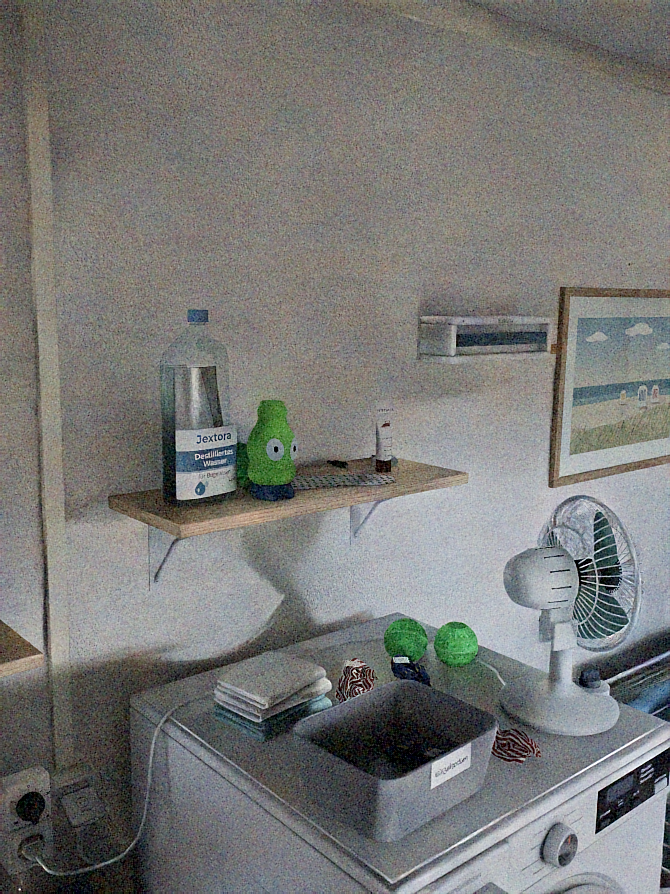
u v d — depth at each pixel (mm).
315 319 1577
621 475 2328
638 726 1294
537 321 1846
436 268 1761
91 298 1296
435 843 1011
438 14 1647
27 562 1290
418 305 1742
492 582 2029
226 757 1189
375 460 1614
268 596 1598
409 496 1805
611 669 2438
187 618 1489
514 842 1069
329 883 1014
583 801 1162
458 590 1952
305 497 1366
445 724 1184
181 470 1274
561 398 2072
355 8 1537
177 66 1333
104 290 1307
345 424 1661
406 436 1774
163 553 1439
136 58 1289
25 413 1256
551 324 1880
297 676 1286
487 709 1338
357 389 1668
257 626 1591
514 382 1977
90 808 1320
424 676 1413
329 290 1589
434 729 1197
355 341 1647
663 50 2026
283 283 1519
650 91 2159
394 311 1702
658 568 2530
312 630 1681
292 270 1528
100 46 1252
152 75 1309
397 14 1597
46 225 1224
